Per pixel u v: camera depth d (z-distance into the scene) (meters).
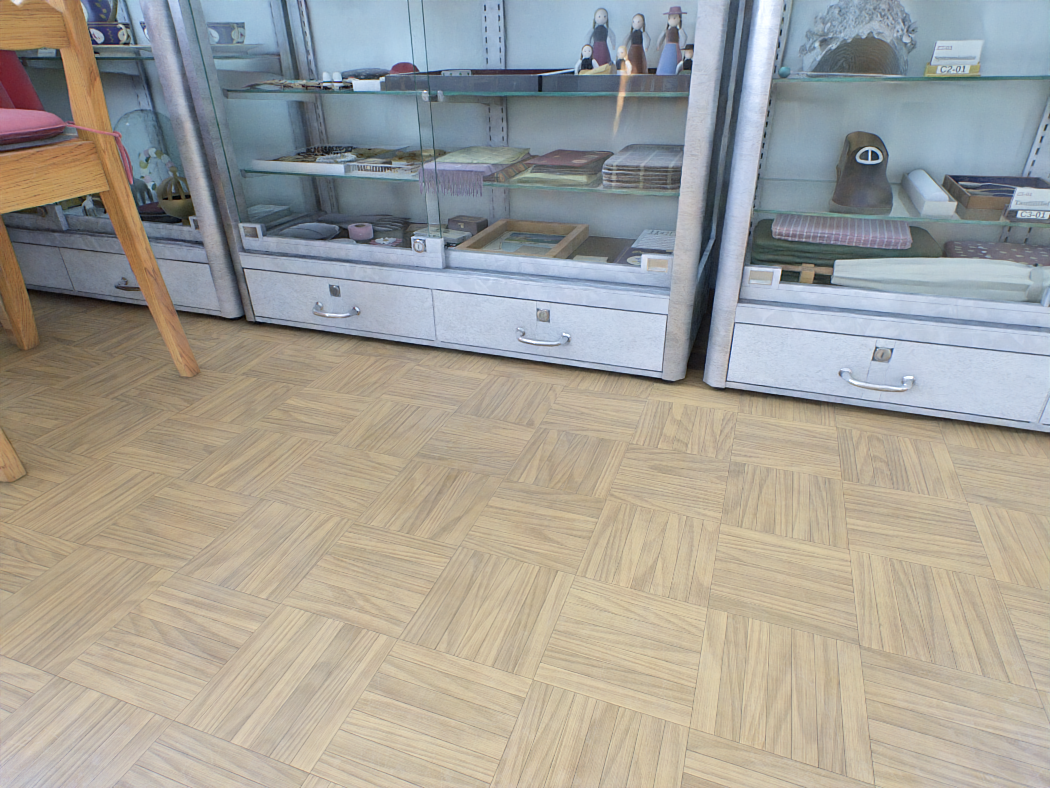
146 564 0.841
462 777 0.590
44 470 1.034
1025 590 0.776
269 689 0.674
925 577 0.796
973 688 0.662
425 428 1.124
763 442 1.066
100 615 0.767
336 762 0.605
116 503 0.955
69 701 0.668
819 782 0.581
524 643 0.719
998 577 0.795
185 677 0.690
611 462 1.023
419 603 0.773
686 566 0.819
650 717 0.638
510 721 0.637
